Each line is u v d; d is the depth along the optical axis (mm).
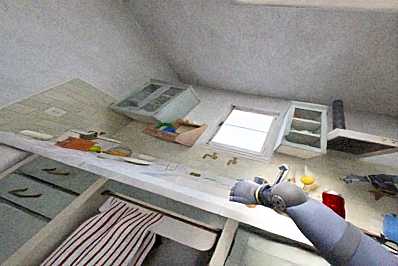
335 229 139
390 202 906
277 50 1076
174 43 1273
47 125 890
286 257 366
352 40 877
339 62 1042
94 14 909
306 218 157
